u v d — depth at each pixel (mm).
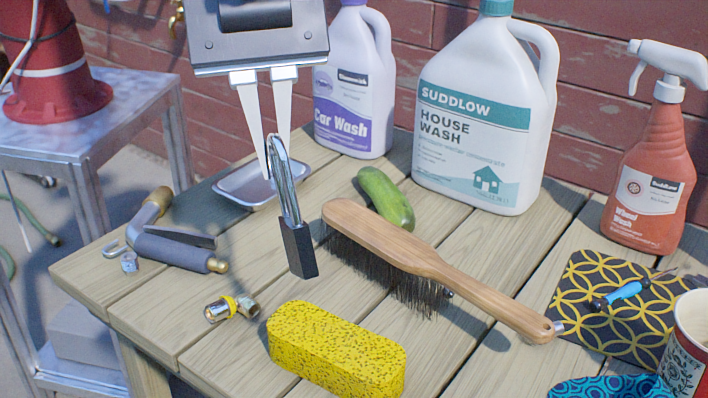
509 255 810
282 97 485
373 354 605
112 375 1449
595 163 1468
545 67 784
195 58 466
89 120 1161
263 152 486
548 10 1375
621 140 1405
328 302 732
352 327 636
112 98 1243
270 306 726
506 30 793
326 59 491
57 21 1108
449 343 679
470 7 1486
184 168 1440
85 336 1418
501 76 796
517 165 833
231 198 875
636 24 1276
